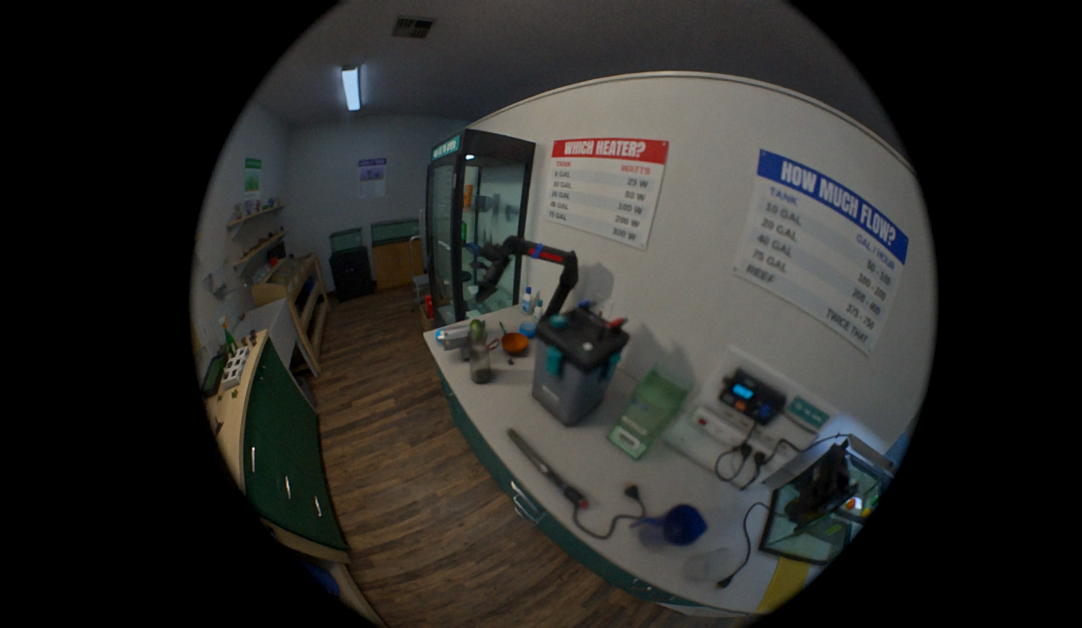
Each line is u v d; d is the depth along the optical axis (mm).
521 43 831
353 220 2190
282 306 728
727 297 572
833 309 309
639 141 624
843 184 199
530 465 508
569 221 942
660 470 515
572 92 727
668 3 268
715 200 525
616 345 576
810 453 333
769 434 355
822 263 321
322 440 747
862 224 180
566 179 892
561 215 965
